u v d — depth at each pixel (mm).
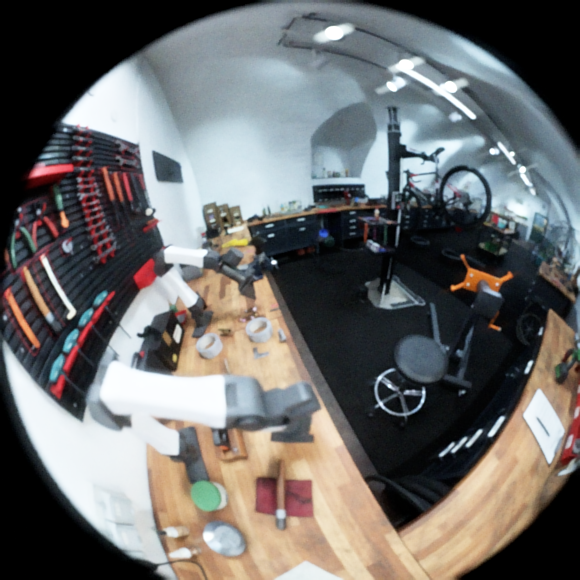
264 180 2868
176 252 605
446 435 910
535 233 4652
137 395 149
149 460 316
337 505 277
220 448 368
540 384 331
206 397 201
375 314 2041
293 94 1320
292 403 258
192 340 782
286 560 136
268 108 1504
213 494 256
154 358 487
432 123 1852
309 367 1583
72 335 204
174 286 689
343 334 1852
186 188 1769
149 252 820
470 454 413
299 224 3103
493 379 1125
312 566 119
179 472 316
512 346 1319
